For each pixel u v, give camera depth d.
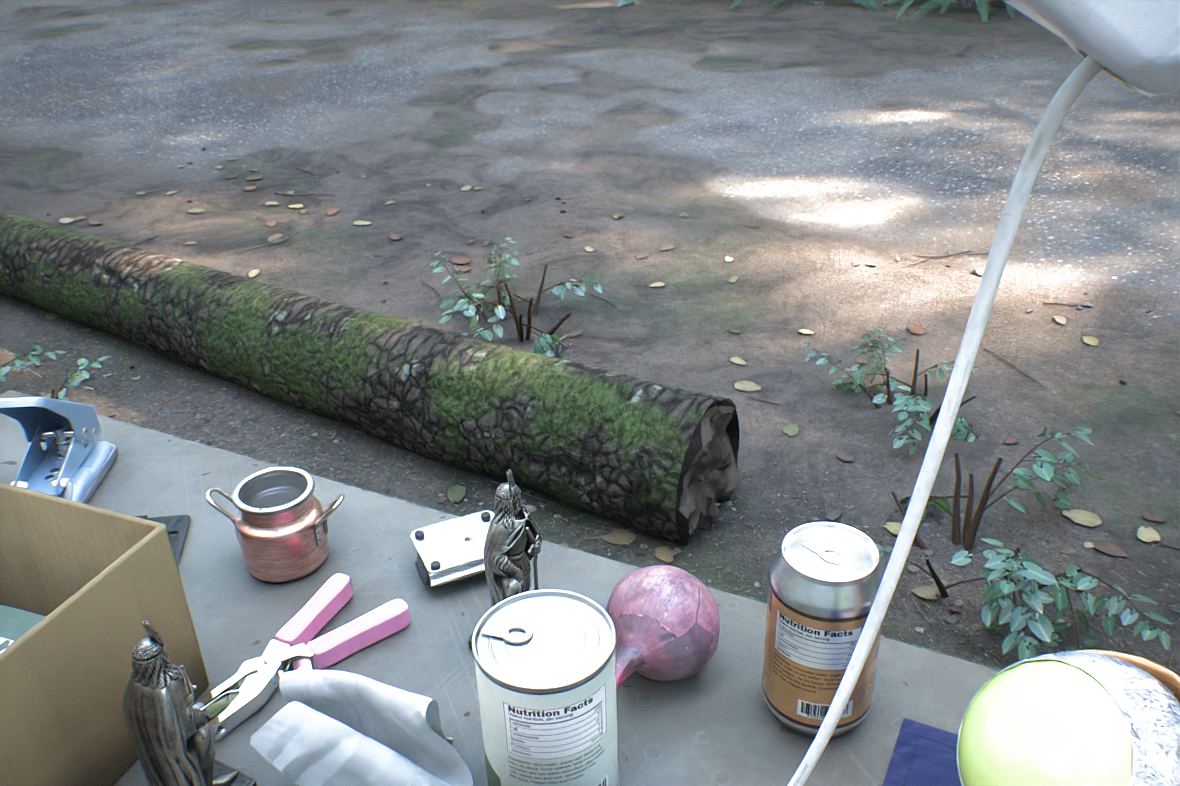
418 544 0.794
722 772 0.633
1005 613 1.993
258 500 0.818
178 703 0.570
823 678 0.619
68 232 3.499
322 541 0.798
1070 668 0.470
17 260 3.460
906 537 0.320
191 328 3.018
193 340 3.013
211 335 2.971
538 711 0.550
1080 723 0.445
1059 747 0.443
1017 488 2.341
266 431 2.832
